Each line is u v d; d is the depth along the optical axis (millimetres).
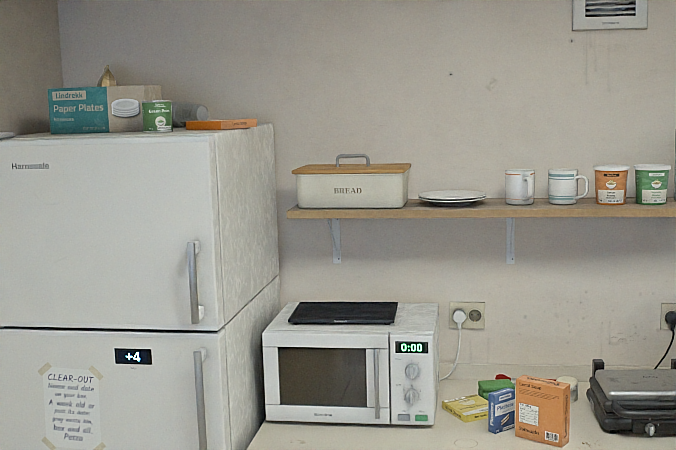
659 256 2498
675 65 2407
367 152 2582
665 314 2509
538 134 2496
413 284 2625
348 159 2594
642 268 2511
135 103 2207
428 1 2484
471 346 2628
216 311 1997
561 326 2576
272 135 2555
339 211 2372
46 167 2004
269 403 2289
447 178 2558
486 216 2312
